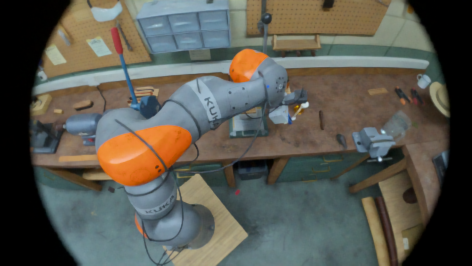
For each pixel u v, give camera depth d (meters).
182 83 1.297
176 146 0.380
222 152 1.023
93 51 1.002
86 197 1.733
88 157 1.015
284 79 0.501
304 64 1.207
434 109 1.147
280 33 1.014
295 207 1.675
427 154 0.975
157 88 1.280
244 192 1.757
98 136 0.354
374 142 0.894
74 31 0.866
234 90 0.447
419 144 1.012
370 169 1.830
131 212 1.669
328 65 1.221
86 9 0.778
